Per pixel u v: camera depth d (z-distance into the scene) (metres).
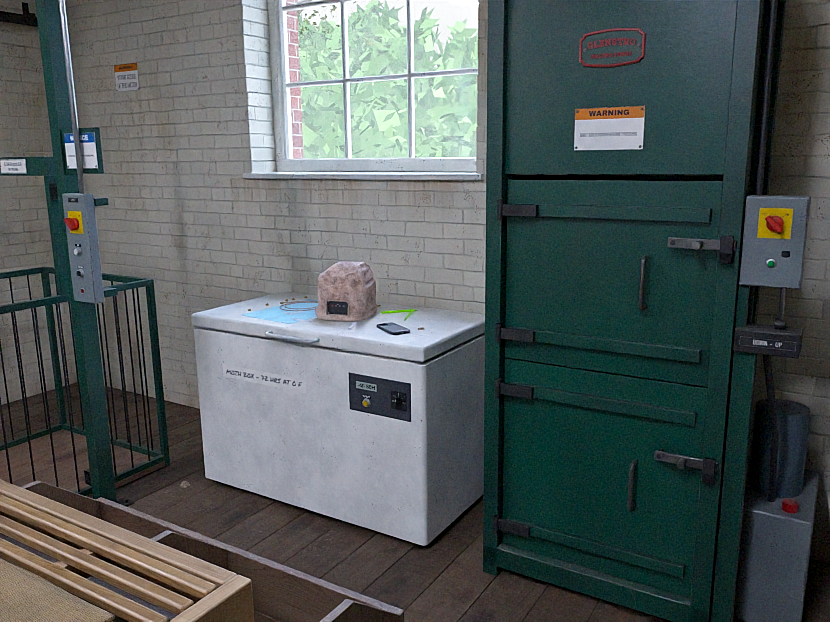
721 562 2.299
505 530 2.672
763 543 2.375
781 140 2.619
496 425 2.619
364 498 3.012
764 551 2.378
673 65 2.106
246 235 4.114
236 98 3.960
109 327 4.960
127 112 4.450
